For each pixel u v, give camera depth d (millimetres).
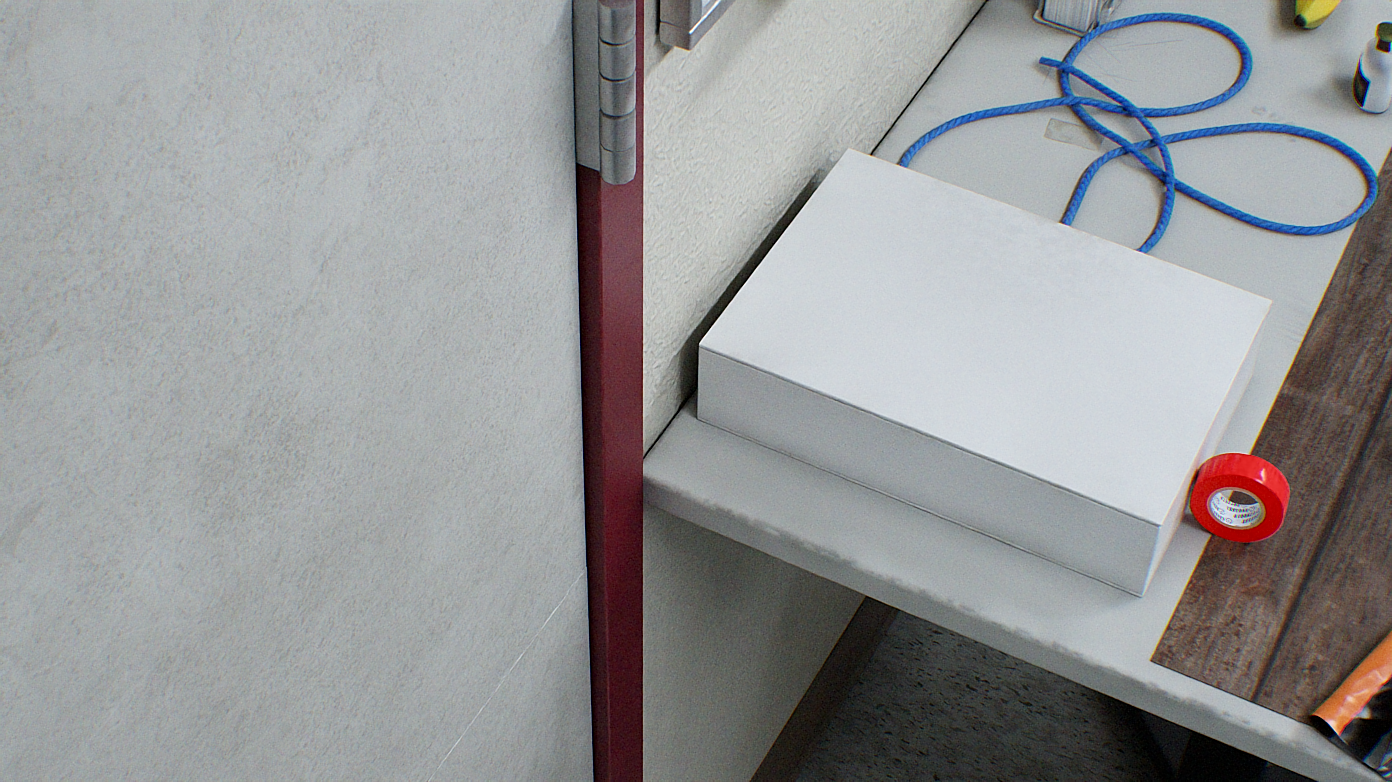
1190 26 1757
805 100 1469
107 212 803
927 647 2246
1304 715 1285
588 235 1209
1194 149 1648
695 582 1634
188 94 823
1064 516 1334
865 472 1398
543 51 1086
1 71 717
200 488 937
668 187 1303
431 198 1035
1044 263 1453
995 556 1370
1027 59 1721
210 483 943
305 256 948
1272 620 1335
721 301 1461
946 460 1354
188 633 971
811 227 1474
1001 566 1364
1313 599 1347
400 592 1164
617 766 1583
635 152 1157
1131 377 1382
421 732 1259
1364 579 1358
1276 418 1454
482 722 1341
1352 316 1524
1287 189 1619
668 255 1343
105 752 939
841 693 2195
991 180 1618
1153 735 2122
